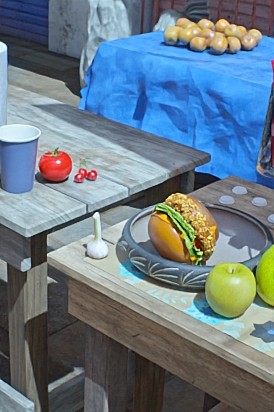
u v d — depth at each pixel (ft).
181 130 9.579
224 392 3.665
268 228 4.662
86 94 10.500
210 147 9.282
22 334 4.905
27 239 4.507
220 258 4.152
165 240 3.844
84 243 4.383
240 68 9.326
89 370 4.507
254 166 8.900
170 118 9.613
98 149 5.486
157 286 3.978
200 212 3.821
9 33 20.014
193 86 9.254
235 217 4.521
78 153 5.397
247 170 8.976
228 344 3.531
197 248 3.888
